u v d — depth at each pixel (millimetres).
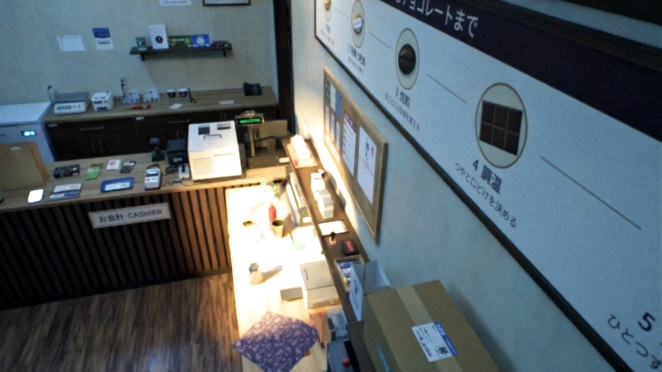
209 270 3535
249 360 1945
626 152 623
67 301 3299
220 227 3336
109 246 3143
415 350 1007
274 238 2673
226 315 3223
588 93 675
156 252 3300
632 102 604
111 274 3277
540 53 764
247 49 4736
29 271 3075
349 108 1985
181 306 3285
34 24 4086
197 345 2995
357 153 1952
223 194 3170
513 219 900
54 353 2913
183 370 2830
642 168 602
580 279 740
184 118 4401
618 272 663
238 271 2423
